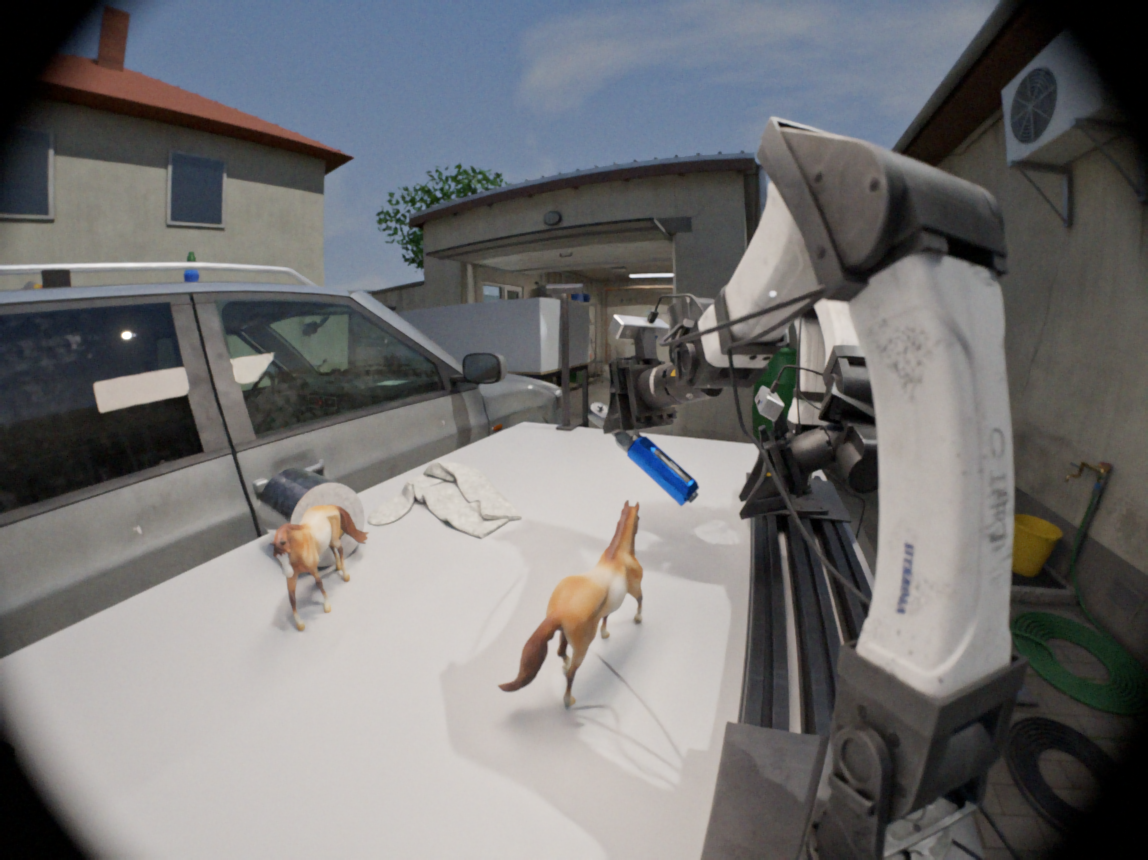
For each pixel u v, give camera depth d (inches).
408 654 15.29
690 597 19.39
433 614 18.14
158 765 7.31
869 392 15.98
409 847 7.33
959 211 4.24
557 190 144.92
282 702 11.50
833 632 13.55
